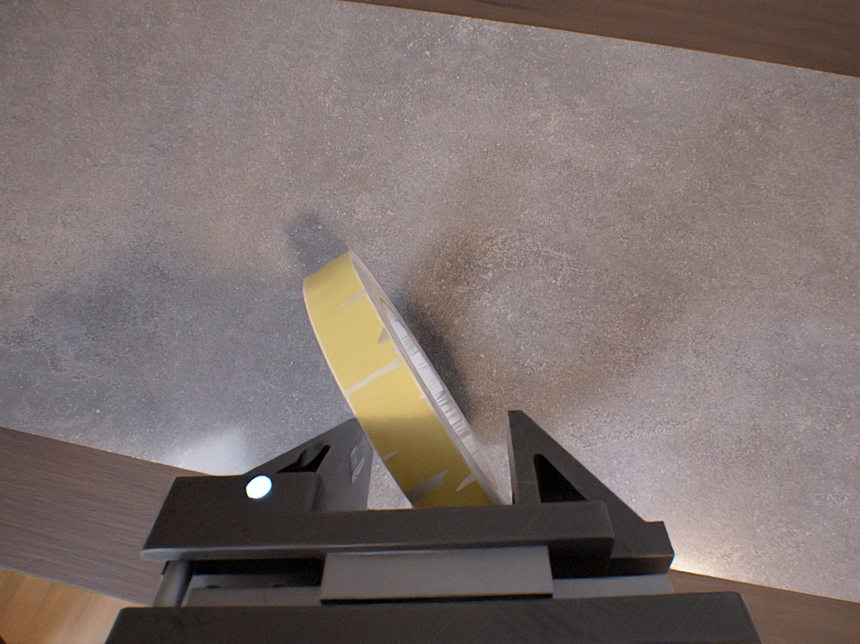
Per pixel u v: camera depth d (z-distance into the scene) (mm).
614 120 256
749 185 249
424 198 257
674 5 263
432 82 263
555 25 265
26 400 255
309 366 250
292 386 249
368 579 87
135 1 278
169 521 96
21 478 252
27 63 277
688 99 256
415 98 263
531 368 245
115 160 268
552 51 262
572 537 87
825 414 235
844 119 250
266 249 258
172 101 270
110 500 249
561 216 252
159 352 255
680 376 241
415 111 262
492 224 253
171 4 276
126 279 260
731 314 243
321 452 131
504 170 256
